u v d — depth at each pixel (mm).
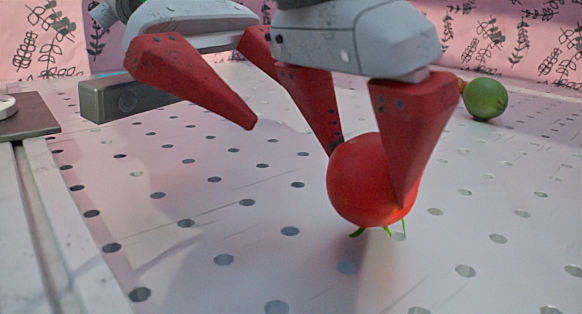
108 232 234
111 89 277
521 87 863
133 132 428
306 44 197
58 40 722
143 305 176
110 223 244
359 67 166
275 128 467
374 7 162
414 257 226
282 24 211
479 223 266
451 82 156
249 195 296
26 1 667
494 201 300
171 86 222
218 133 439
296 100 263
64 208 183
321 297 191
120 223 245
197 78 220
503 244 240
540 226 262
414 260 223
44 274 145
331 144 262
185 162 361
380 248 235
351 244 238
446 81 156
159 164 344
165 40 224
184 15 246
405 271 213
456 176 347
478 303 187
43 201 190
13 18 659
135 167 334
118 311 122
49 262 152
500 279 205
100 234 231
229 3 301
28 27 680
